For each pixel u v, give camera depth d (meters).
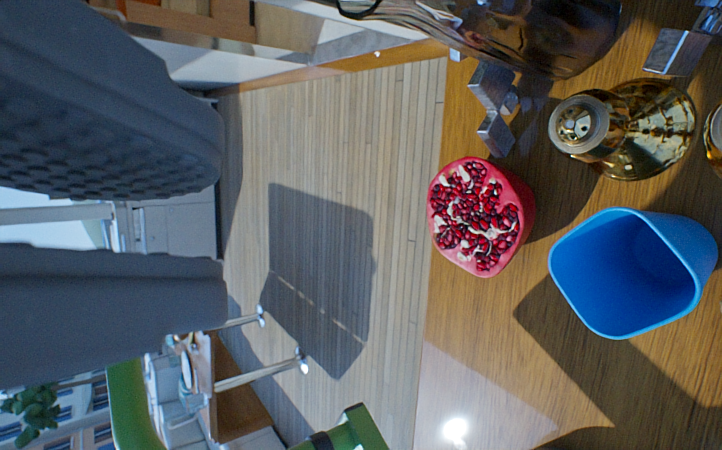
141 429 0.294
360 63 1.951
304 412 2.920
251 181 3.381
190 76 3.153
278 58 2.228
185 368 2.774
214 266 0.060
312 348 2.700
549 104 0.324
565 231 0.323
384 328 1.991
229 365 3.077
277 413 3.404
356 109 2.015
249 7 2.946
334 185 2.261
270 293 3.257
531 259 0.351
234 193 3.802
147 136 0.051
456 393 0.442
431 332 0.467
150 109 0.051
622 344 0.294
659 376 0.276
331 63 2.170
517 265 0.363
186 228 4.030
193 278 0.054
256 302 3.570
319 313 2.563
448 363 0.448
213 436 2.261
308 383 2.810
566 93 0.312
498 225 0.322
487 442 0.411
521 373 0.369
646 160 0.262
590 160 0.230
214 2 2.760
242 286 3.870
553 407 0.345
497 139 0.336
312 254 2.566
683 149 0.252
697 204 0.250
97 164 0.059
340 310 2.336
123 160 0.058
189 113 0.057
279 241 2.996
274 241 3.078
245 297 3.825
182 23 2.667
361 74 1.953
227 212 4.054
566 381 0.333
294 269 2.818
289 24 2.541
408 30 1.478
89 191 0.071
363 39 1.910
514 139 0.349
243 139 3.454
